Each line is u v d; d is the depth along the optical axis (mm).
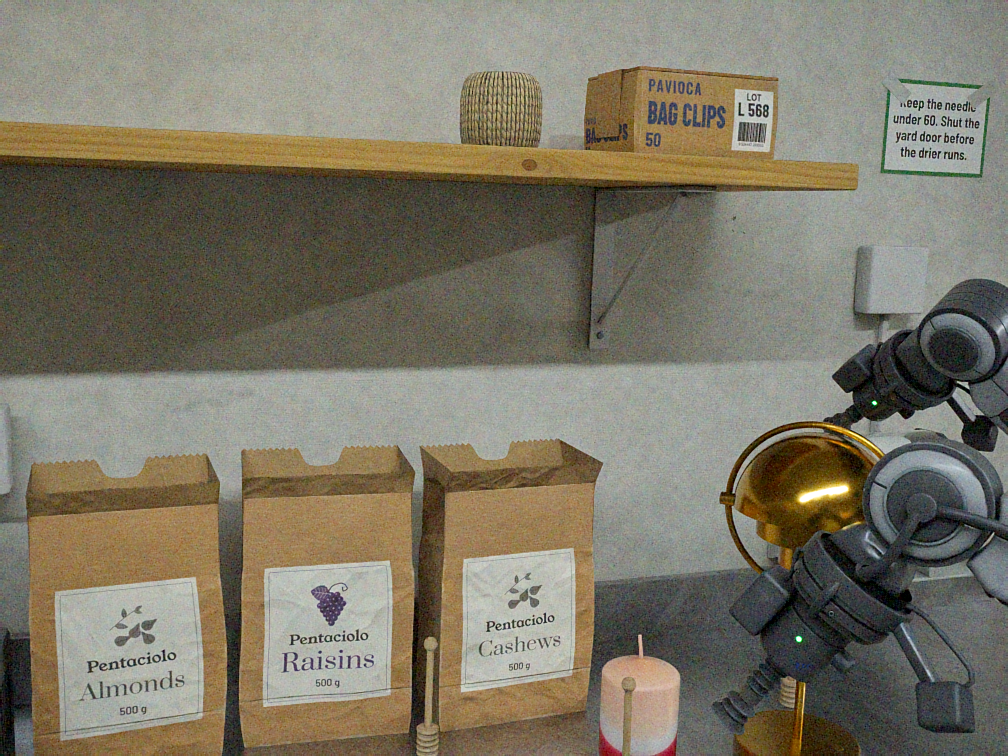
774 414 1264
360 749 964
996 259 1331
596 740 993
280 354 1069
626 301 1180
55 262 990
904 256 1247
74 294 999
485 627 994
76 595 875
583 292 1162
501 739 990
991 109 1293
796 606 615
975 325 811
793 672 611
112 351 1018
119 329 1017
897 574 575
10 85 955
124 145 759
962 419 904
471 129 952
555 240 1142
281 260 1055
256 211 1040
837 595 583
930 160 1276
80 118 977
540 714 1034
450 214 1101
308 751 957
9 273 979
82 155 751
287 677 958
